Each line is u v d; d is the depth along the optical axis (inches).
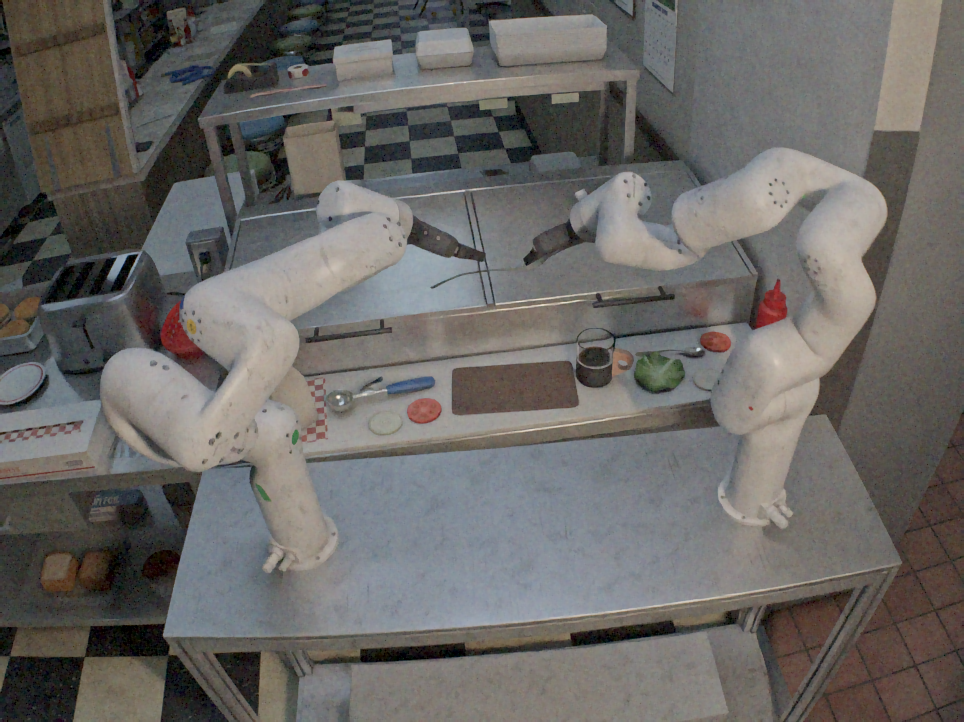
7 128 162.24
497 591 45.31
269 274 33.17
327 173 84.73
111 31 104.49
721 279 63.93
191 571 46.80
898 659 74.53
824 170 35.82
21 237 169.03
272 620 43.88
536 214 71.65
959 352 59.28
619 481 51.95
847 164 48.03
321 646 44.13
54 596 71.39
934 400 62.74
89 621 69.31
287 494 43.28
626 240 43.33
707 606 44.65
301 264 34.86
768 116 58.86
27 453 54.18
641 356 64.11
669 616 44.92
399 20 307.57
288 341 30.96
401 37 282.84
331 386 62.80
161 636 81.71
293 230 71.29
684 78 76.56
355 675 68.13
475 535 48.84
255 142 165.32
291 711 74.57
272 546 46.75
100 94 109.27
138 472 55.56
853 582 45.18
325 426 58.98
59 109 108.96
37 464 54.22
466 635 44.22
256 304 30.93
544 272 65.12
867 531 46.78
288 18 269.08
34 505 56.57
